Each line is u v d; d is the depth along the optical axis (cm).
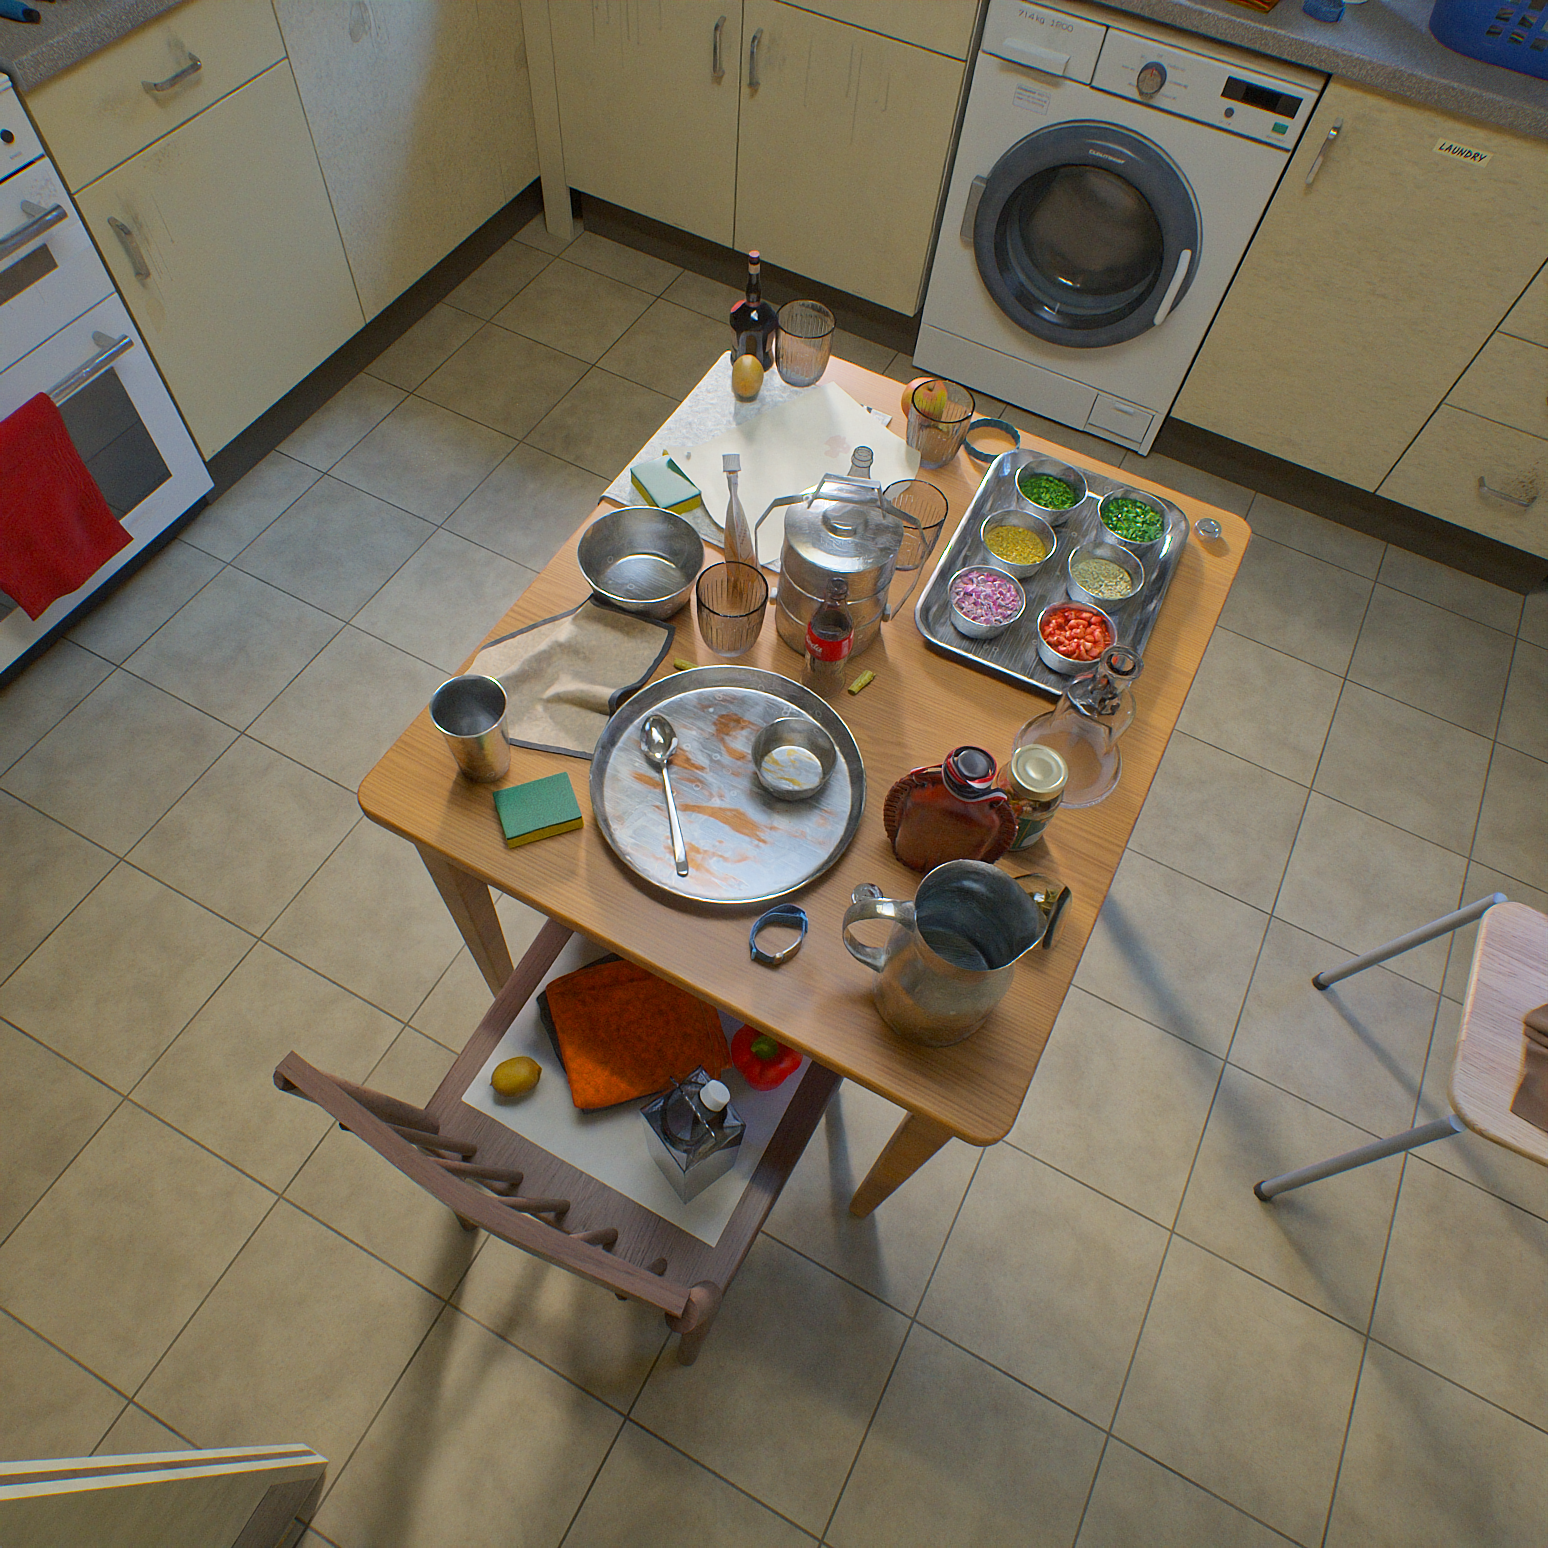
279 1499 133.9
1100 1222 168.2
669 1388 154.0
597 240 286.2
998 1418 154.2
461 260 270.7
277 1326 155.5
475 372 258.1
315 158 209.6
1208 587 136.1
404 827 113.6
